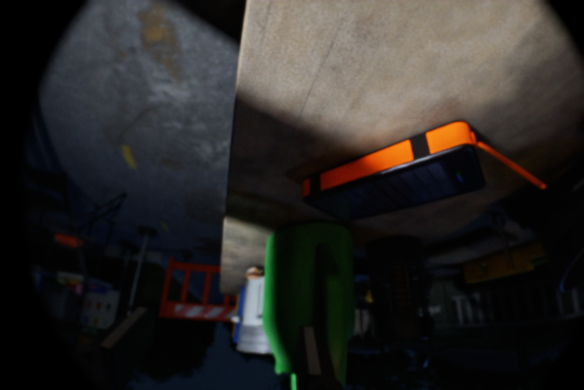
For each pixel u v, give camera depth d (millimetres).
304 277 348
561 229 239
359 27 128
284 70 152
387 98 171
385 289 420
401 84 160
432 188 231
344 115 186
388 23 125
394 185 227
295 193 301
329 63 148
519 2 107
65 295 3149
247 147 221
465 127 182
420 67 148
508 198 312
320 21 125
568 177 232
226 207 340
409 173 208
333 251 354
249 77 156
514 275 1888
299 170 255
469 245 453
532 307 1643
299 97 171
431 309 2667
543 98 163
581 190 229
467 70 148
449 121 190
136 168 1771
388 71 152
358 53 141
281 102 175
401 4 116
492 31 124
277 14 122
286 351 340
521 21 116
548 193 256
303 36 133
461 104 174
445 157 187
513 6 110
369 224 397
